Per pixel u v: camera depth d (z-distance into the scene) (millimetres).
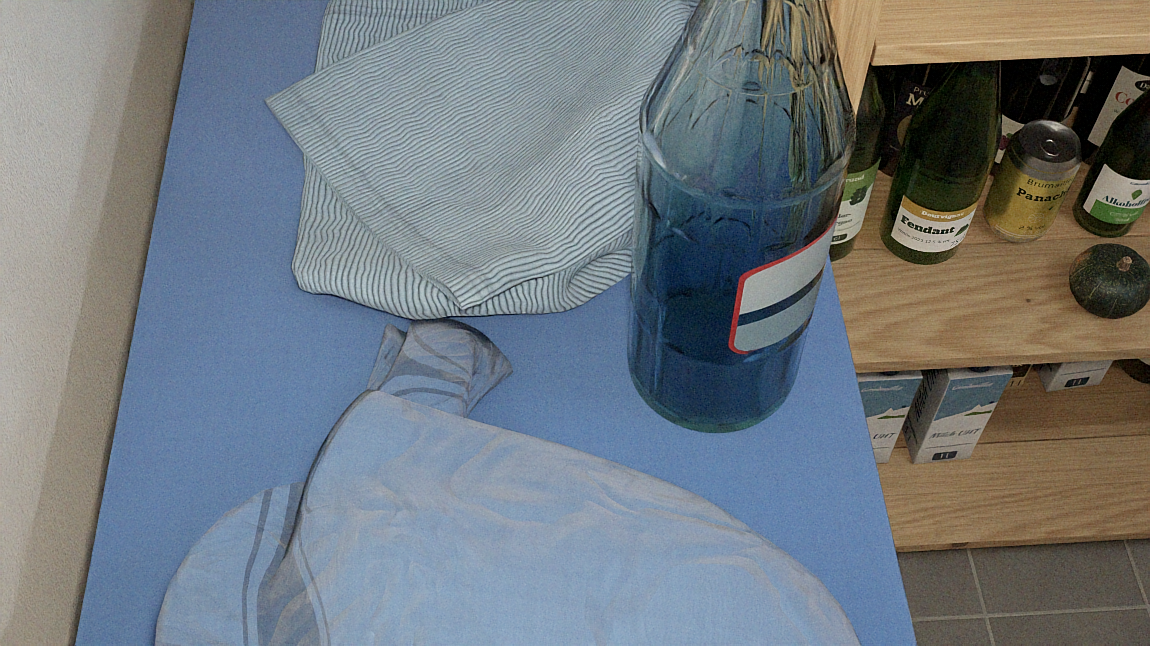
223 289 669
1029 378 1580
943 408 1401
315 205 698
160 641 486
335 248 666
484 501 486
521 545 468
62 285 720
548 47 768
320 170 712
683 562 471
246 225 695
